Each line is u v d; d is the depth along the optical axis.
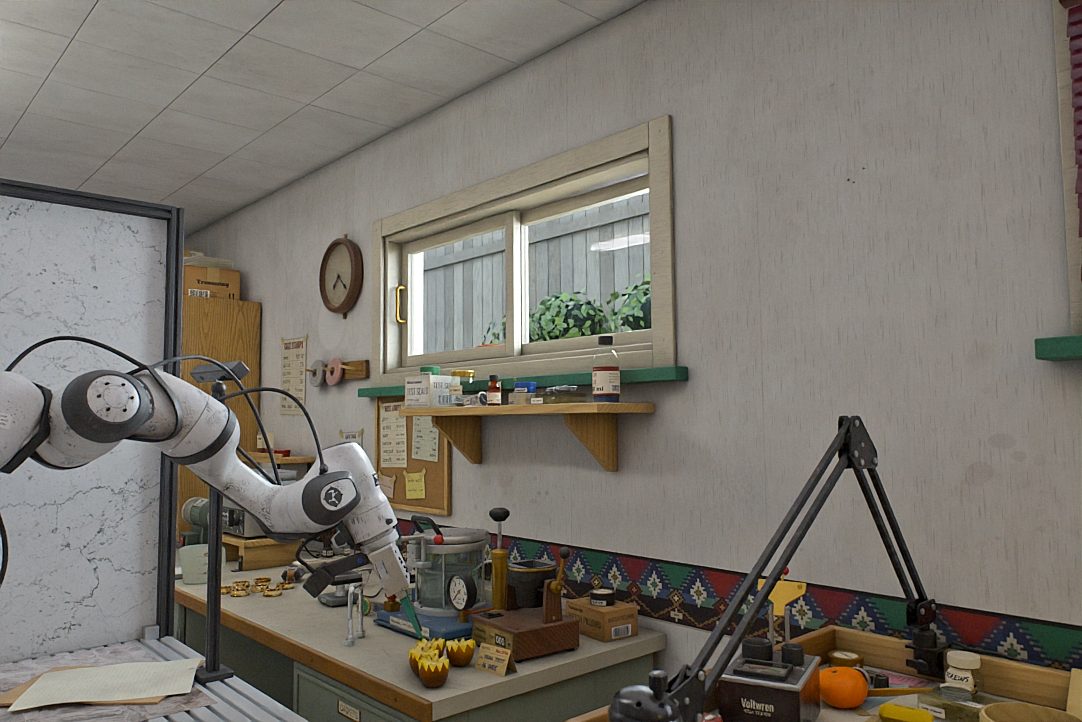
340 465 1.410
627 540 1.759
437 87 2.239
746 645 1.095
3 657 1.614
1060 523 1.151
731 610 0.899
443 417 2.080
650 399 1.728
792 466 1.470
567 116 1.964
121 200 1.785
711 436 1.606
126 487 1.783
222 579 2.280
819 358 1.439
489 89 2.204
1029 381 1.188
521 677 1.395
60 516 1.695
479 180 2.219
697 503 1.624
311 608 1.914
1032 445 1.181
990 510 1.220
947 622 1.258
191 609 2.154
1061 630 1.144
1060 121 1.163
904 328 1.329
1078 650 1.128
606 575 1.800
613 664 1.552
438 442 2.293
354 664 1.470
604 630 1.599
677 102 1.709
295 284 3.060
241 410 3.196
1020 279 1.203
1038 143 1.193
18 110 2.378
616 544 1.782
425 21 1.868
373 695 1.379
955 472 1.259
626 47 1.827
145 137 2.608
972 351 1.249
